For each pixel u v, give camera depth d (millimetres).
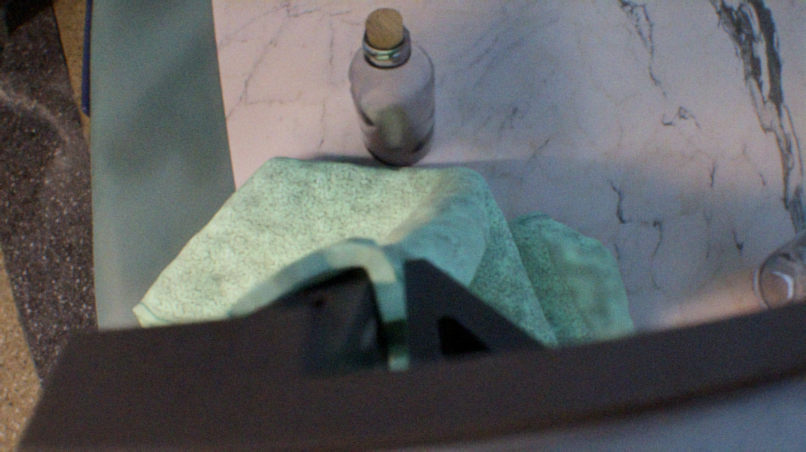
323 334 53
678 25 318
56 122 1193
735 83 304
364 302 82
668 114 299
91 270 1071
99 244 300
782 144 290
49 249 1092
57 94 1219
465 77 313
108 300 287
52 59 1257
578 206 285
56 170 1152
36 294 1061
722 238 275
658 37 316
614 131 297
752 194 282
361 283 87
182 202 299
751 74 306
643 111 301
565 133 298
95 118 330
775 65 307
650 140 295
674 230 278
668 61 310
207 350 52
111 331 56
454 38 321
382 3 333
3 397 994
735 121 296
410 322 86
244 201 273
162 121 317
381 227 269
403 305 87
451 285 92
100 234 302
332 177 272
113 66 334
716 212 280
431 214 181
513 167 294
